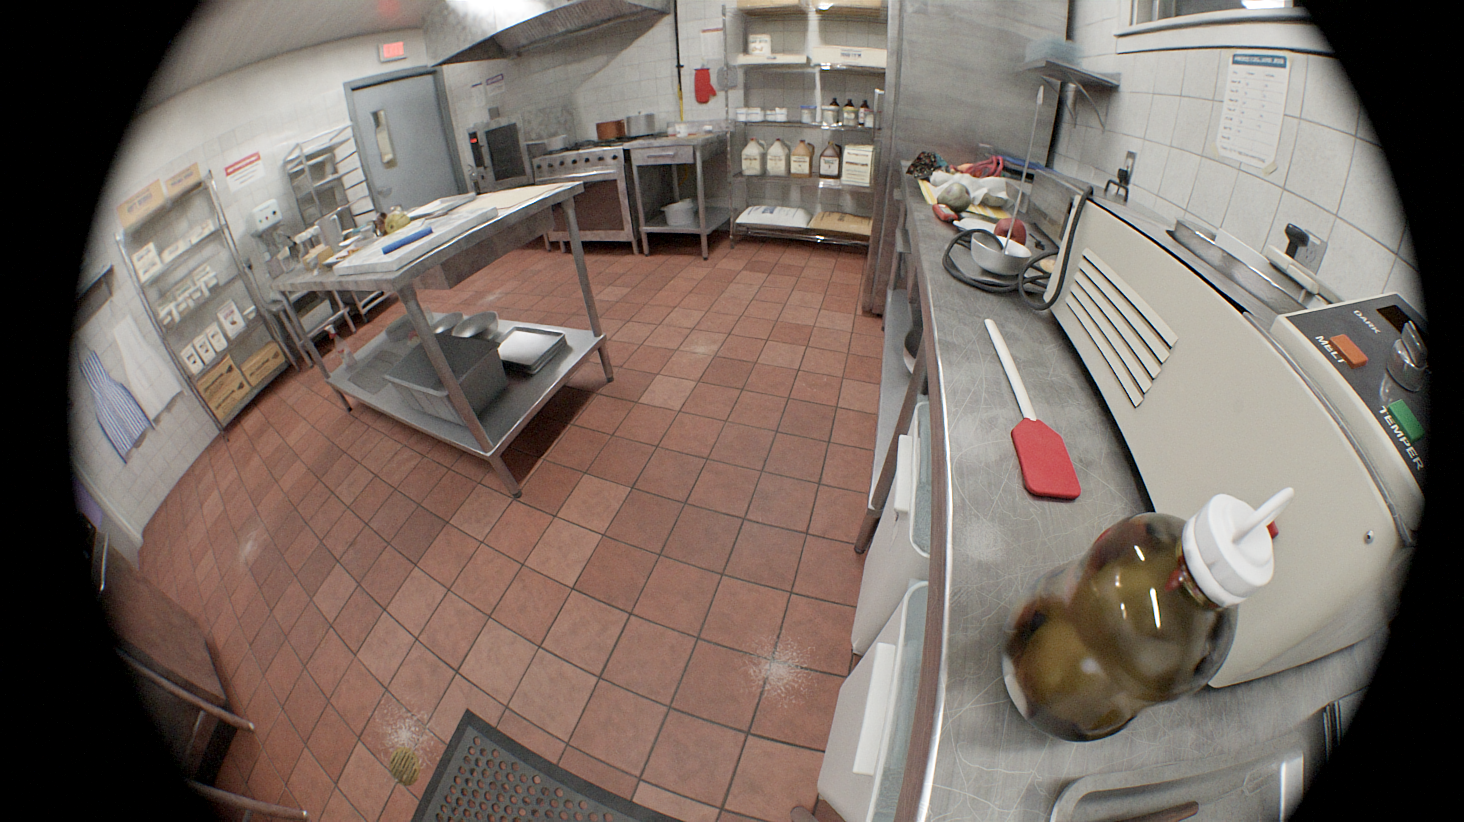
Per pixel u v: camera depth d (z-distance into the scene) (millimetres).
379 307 2814
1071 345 410
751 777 702
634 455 1484
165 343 855
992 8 1014
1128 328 275
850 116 2240
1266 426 115
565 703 818
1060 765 119
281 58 1099
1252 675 88
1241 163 358
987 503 254
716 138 2473
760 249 3060
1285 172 243
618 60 2612
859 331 2116
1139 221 289
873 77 2287
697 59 2505
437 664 835
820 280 2604
